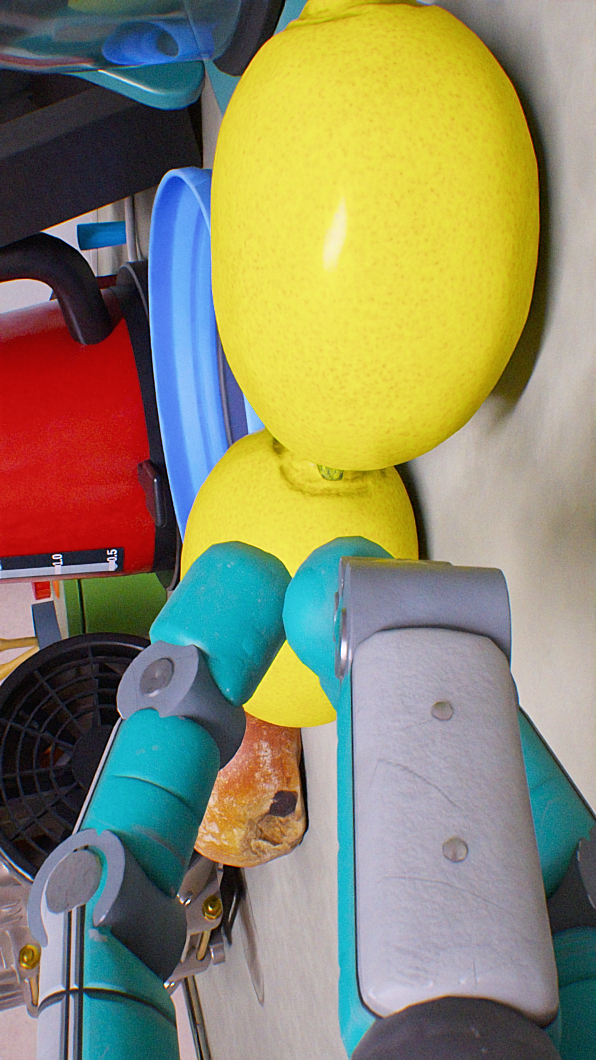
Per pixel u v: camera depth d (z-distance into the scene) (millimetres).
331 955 527
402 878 99
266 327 232
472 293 223
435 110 216
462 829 102
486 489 298
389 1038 91
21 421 604
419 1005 92
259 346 236
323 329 225
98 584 818
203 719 185
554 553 268
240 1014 800
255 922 696
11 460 604
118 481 616
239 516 319
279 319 229
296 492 314
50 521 619
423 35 222
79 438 608
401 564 130
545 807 163
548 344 256
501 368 245
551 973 95
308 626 169
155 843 170
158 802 173
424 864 100
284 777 513
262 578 194
